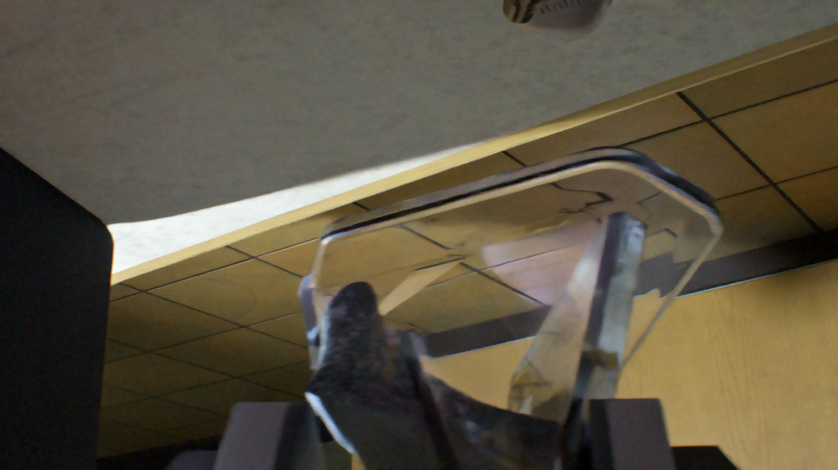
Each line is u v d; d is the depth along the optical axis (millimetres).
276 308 2520
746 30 359
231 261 2258
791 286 2128
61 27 344
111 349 2756
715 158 1910
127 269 530
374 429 108
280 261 2267
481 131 416
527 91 391
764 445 2029
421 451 109
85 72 368
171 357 2829
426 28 353
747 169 1953
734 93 1708
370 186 457
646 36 361
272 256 2241
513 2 310
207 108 394
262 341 2733
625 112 1754
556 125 415
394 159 435
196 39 353
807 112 1769
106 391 3102
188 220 480
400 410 115
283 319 2589
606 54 370
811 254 2216
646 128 1804
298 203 468
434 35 357
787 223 2179
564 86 388
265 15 343
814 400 2011
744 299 2173
